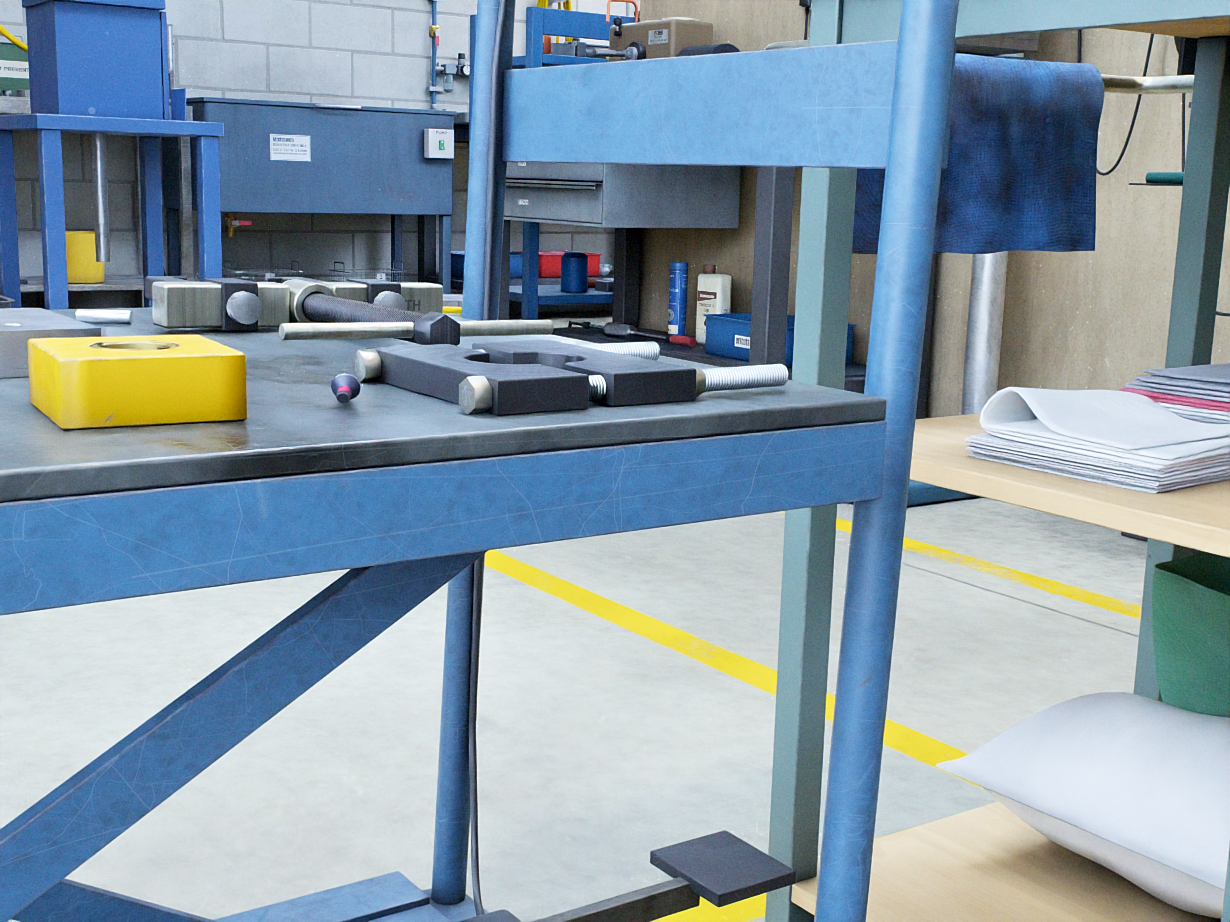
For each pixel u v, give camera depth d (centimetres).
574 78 94.9
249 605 242.4
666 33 449.7
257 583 255.3
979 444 109.0
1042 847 131.9
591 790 173.6
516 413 58.6
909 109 70.1
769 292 361.9
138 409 53.4
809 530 118.0
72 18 327.1
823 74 76.5
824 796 173.9
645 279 503.5
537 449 56.2
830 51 76.0
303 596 248.3
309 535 51.5
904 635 236.5
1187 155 141.1
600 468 58.0
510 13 101.5
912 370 72.0
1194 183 140.7
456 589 107.4
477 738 188.4
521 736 189.5
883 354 71.9
